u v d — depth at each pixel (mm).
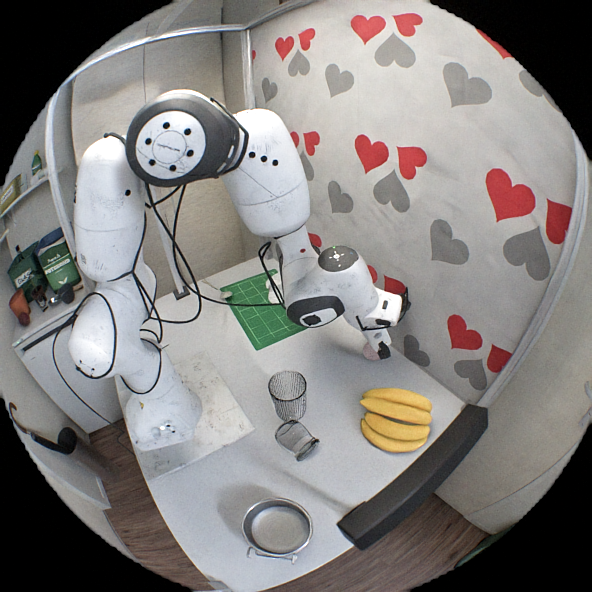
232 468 515
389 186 569
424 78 365
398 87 421
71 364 984
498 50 187
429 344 651
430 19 249
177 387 540
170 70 862
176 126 196
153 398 492
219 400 651
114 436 1249
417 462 187
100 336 326
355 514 157
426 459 185
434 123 407
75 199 248
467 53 257
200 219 1383
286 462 530
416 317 659
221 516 419
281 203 345
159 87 885
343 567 728
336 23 415
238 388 693
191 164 229
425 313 628
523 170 308
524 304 396
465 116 348
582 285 314
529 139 268
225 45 910
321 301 503
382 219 629
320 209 806
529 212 331
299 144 751
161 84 882
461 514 839
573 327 352
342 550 354
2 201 594
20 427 436
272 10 482
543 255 333
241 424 598
